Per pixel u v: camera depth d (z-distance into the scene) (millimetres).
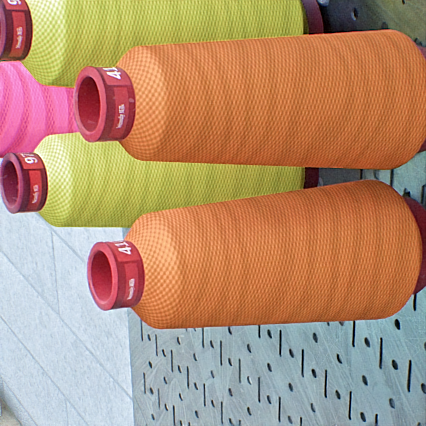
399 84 528
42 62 558
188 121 481
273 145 508
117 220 612
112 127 475
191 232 520
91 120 492
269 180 641
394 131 532
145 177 606
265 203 549
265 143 505
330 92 511
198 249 517
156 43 571
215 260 520
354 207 563
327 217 553
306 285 545
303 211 550
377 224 563
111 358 1251
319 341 731
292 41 517
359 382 703
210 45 498
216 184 626
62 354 1388
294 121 505
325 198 562
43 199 592
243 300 532
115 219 611
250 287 530
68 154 590
